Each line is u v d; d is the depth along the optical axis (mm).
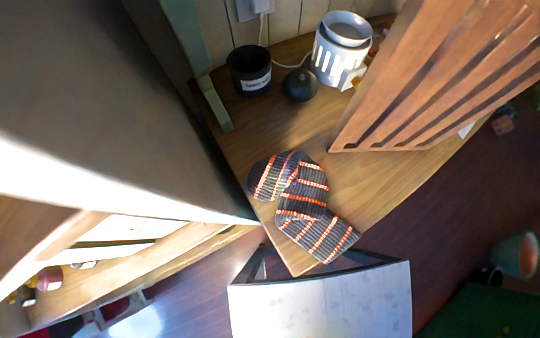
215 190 259
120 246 260
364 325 318
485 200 1186
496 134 1347
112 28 122
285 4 338
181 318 1009
